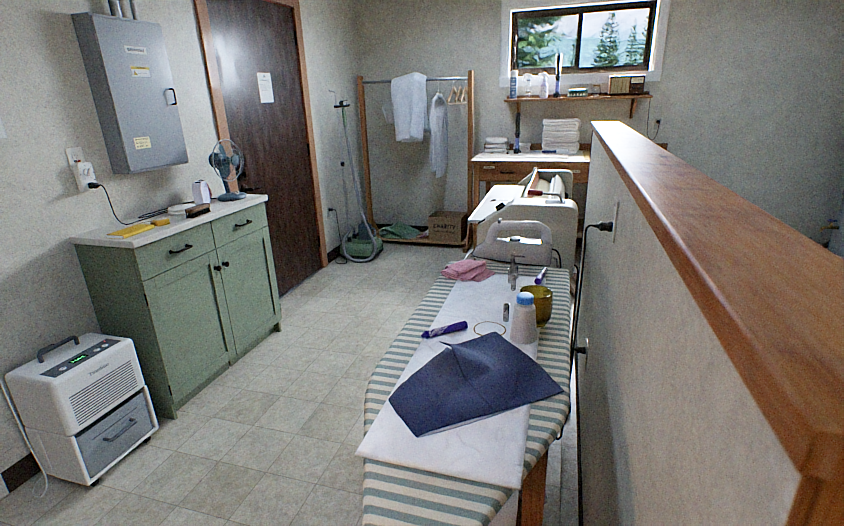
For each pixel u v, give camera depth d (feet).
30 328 5.980
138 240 6.125
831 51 11.299
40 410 5.464
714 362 1.358
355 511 5.449
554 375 3.002
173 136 7.529
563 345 3.352
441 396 2.788
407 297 11.188
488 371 3.030
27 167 5.813
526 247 5.005
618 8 12.636
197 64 8.340
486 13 13.217
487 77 13.796
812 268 1.424
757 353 1.000
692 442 1.504
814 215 12.573
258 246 8.744
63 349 5.965
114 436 5.926
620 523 2.688
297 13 11.140
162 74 7.241
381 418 2.641
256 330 8.824
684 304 1.713
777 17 11.376
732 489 1.165
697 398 1.487
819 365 0.935
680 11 11.897
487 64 13.672
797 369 0.925
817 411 0.805
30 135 5.819
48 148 6.033
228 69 9.105
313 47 12.040
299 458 6.283
